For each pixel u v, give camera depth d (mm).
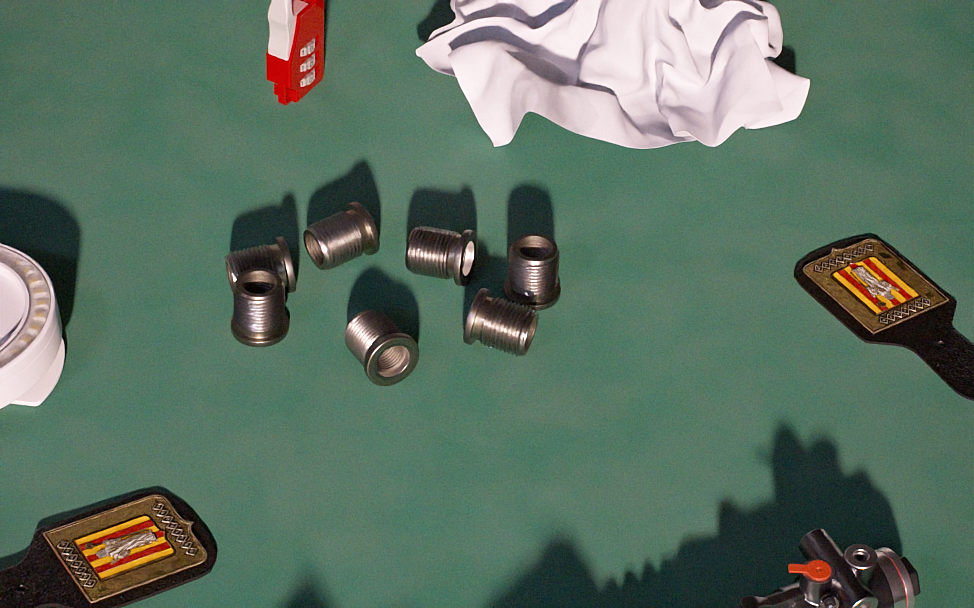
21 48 1072
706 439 916
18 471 891
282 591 855
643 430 918
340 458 902
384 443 908
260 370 933
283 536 873
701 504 892
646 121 1049
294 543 871
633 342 952
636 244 993
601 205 1010
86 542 862
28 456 897
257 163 1021
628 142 1029
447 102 1056
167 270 972
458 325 955
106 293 961
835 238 1001
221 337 945
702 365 944
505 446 909
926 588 867
